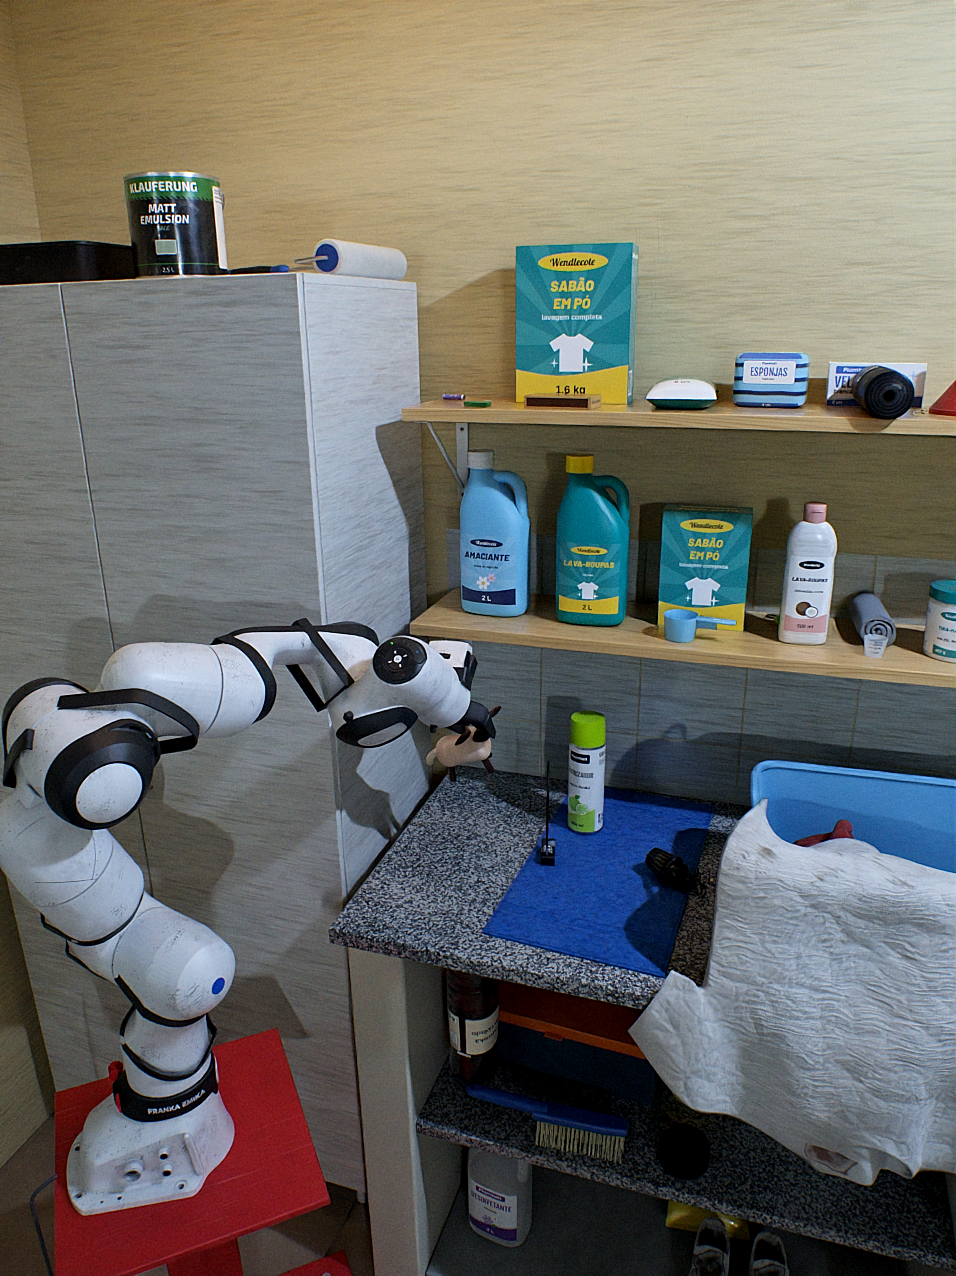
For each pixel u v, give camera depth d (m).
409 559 1.735
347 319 1.405
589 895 1.492
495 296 1.621
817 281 1.452
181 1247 1.105
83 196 1.814
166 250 1.392
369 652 1.253
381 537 1.603
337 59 1.576
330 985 1.666
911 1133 1.172
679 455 1.607
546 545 1.737
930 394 1.451
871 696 1.632
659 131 1.455
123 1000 1.871
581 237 1.544
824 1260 1.713
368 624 1.584
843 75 1.351
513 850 1.630
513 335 1.633
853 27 1.328
